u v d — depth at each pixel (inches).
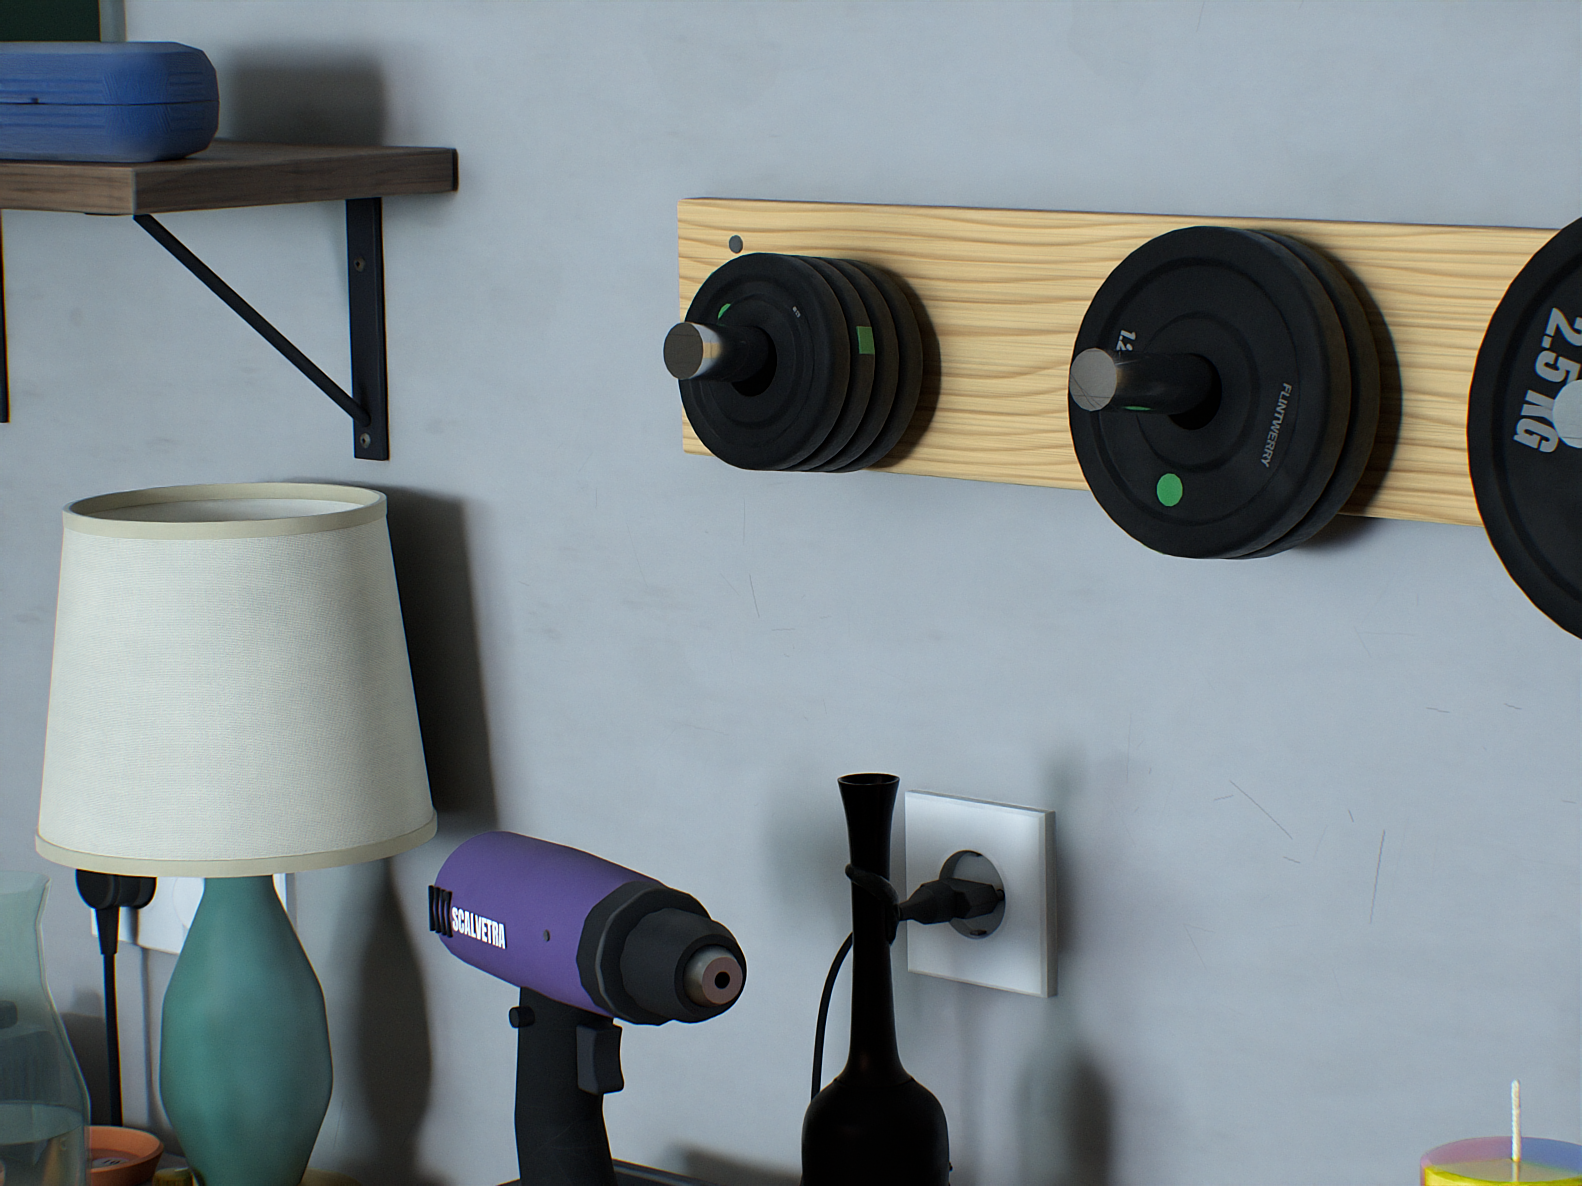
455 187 88.41
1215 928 77.17
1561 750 71.82
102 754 85.71
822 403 77.06
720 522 84.37
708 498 84.52
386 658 87.09
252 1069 87.86
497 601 88.92
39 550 99.13
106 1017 97.28
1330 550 74.56
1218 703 76.57
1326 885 75.40
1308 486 71.17
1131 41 76.26
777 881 84.39
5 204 85.29
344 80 90.34
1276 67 74.21
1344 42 73.20
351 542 86.35
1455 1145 66.33
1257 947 76.58
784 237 81.33
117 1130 95.36
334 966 93.69
